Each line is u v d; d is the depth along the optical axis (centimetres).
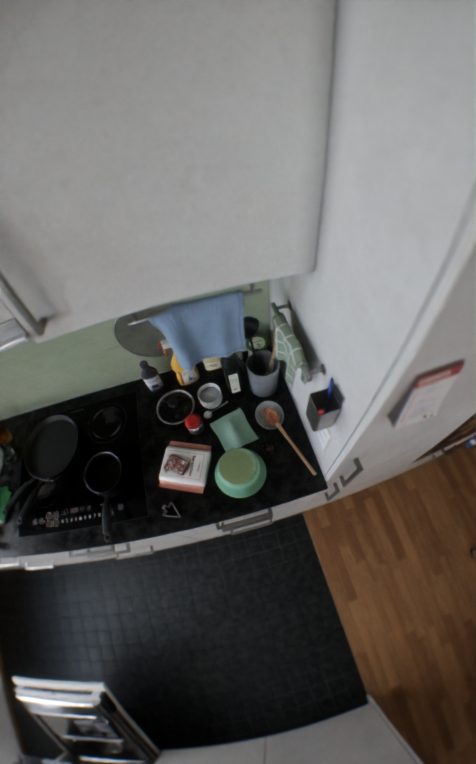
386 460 96.4
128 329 91.3
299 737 78.8
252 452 87.6
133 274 44.4
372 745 59.9
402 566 143.4
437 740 74.8
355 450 65.4
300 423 103.0
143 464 95.2
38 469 90.1
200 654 119.1
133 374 112.7
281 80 25.7
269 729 92.1
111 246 38.9
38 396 103.1
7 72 14.0
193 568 148.2
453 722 80.1
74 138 24.3
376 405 46.5
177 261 45.3
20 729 68.9
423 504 163.8
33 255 34.4
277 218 43.9
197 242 43.6
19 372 89.2
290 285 74.2
